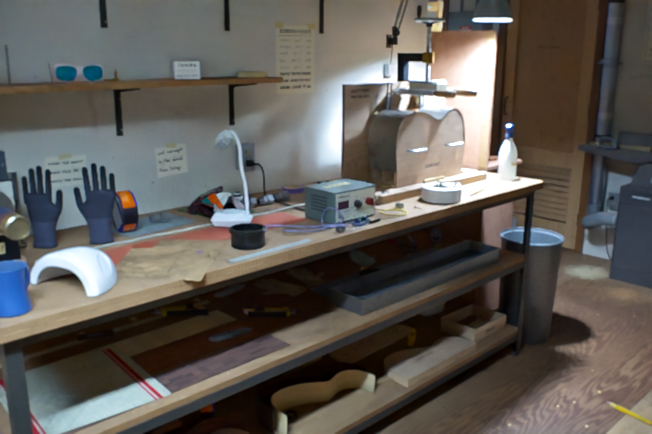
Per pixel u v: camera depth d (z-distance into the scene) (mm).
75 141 2131
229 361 2003
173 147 2395
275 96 2689
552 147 4870
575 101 4678
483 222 3321
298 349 2092
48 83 1931
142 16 2212
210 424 2230
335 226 2120
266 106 2666
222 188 2402
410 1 3169
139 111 2273
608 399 2785
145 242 1992
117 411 1715
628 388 2876
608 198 4493
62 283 1642
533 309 3250
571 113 4716
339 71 2920
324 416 2399
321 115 2894
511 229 3435
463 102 3244
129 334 2191
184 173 2451
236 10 2475
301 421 2365
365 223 2217
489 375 2995
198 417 2385
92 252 1622
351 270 2847
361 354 2867
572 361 3132
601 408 2714
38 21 1976
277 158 2761
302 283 2685
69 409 1720
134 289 1606
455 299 3495
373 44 3043
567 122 4750
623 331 3470
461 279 2742
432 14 9253
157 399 1784
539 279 3205
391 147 2590
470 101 3214
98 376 1898
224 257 1859
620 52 4372
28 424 1483
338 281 2703
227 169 2588
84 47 2092
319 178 2959
